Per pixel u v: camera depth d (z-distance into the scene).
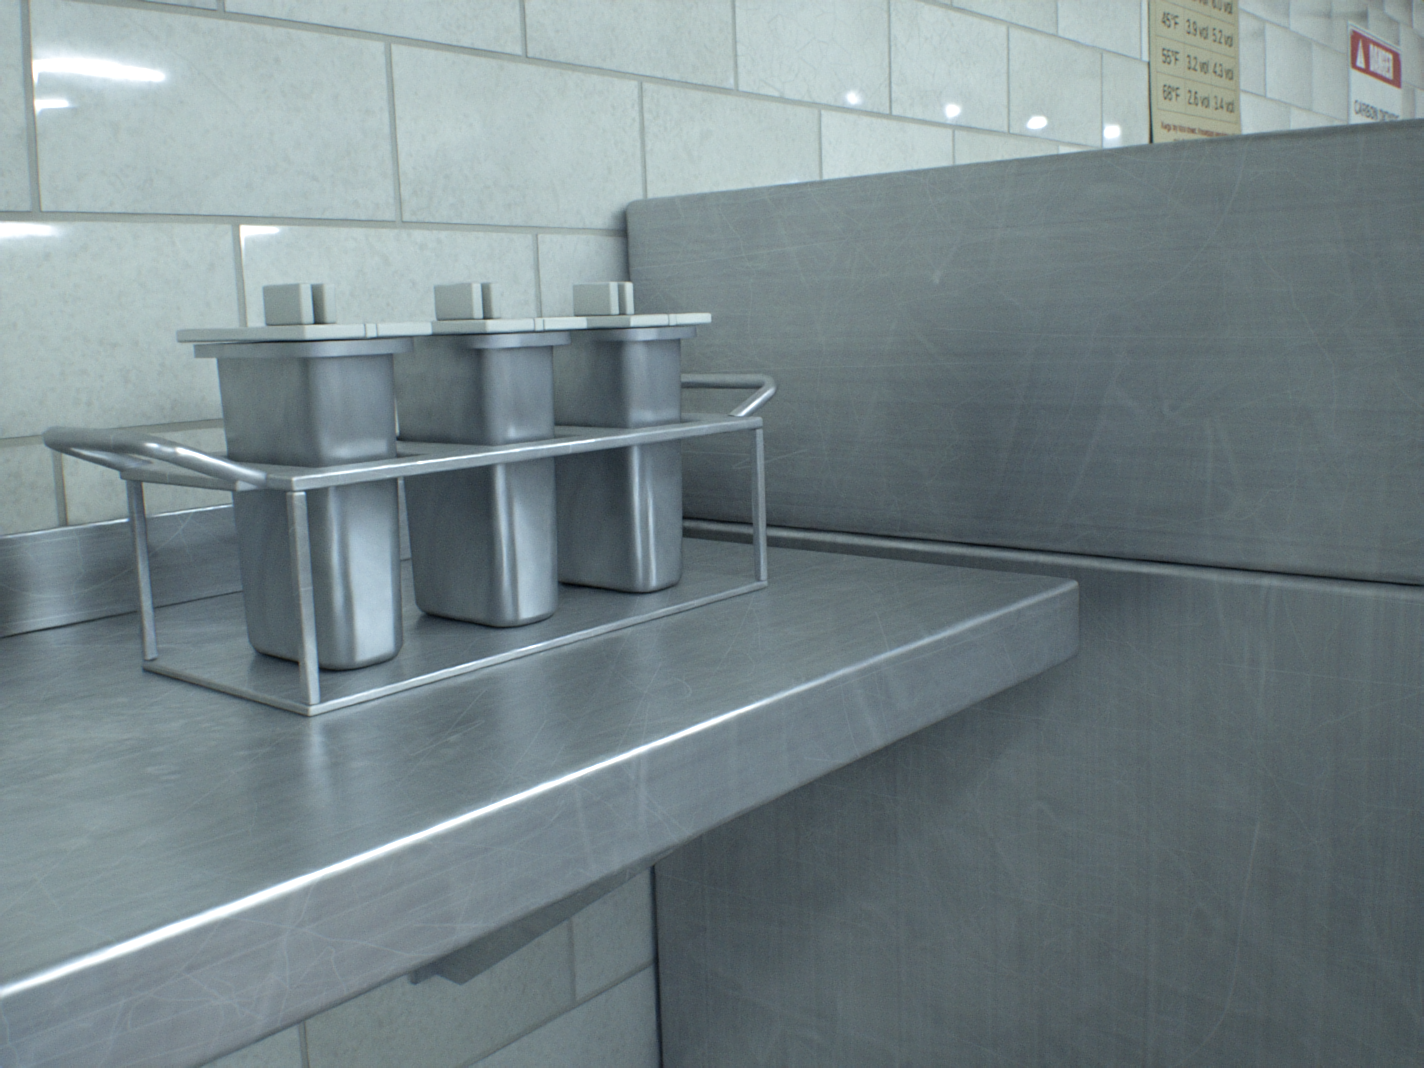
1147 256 0.519
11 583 0.470
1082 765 0.562
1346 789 0.495
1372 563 0.480
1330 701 0.495
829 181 0.609
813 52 0.811
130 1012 0.233
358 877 0.269
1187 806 0.535
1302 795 0.505
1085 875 0.567
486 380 0.429
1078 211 0.535
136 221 0.505
